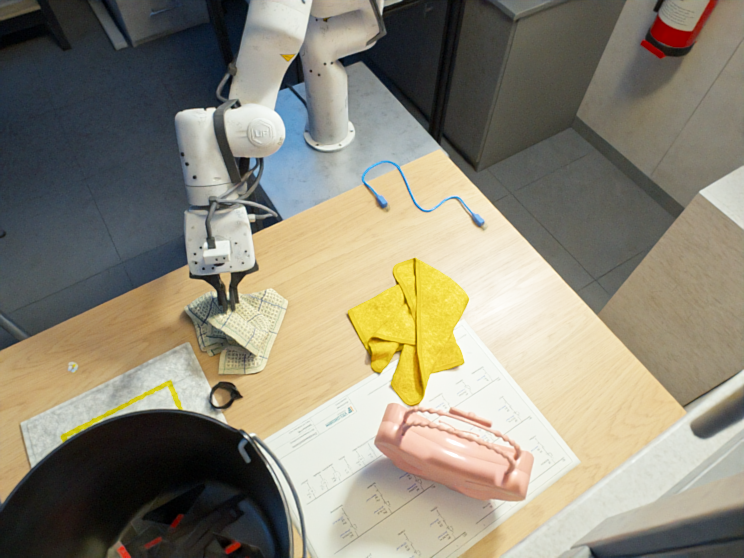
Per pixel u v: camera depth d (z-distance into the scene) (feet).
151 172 7.387
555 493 2.618
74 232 6.831
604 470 2.678
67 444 1.971
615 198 7.259
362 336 3.038
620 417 2.823
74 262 6.590
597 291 6.477
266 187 3.992
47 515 2.038
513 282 3.257
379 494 2.604
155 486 2.494
